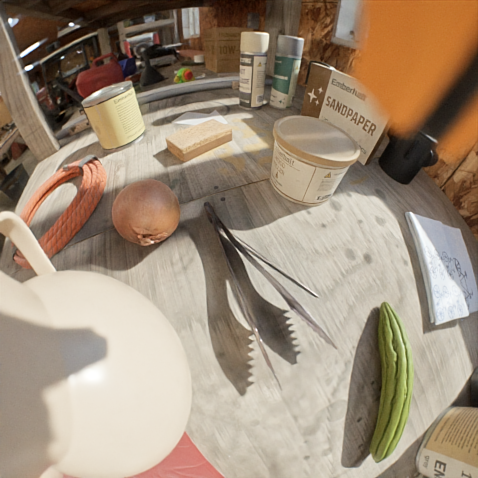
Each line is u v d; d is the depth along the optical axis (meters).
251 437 0.102
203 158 0.295
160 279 0.183
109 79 0.532
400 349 0.114
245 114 0.403
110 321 0.062
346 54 0.383
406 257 0.204
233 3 0.655
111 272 0.182
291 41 0.275
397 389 0.093
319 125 0.217
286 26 0.456
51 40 1.212
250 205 0.241
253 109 0.418
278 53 0.315
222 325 0.161
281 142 0.189
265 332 0.159
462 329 0.133
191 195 0.248
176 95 0.494
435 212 0.259
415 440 0.061
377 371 0.130
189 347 0.148
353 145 0.195
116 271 0.184
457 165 0.244
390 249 0.211
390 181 0.294
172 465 0.074
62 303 0.051
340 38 0.350
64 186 0.263
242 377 0.136
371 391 0.119
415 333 0.147
